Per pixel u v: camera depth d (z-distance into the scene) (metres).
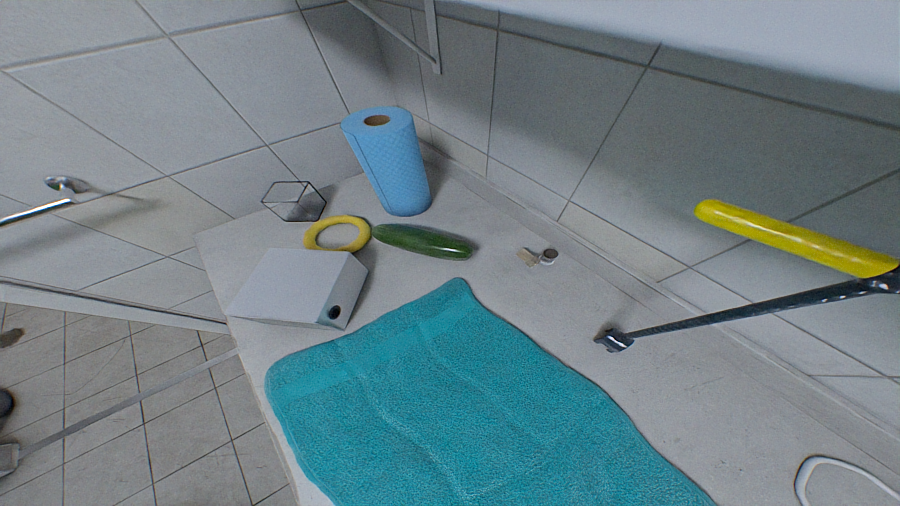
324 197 0.614
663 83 0.224
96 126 0.402
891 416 0.267
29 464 1.053
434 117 0.530
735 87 0.195
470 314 0.420
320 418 0.348
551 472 0.304
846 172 0.183
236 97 0.458
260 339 0.423
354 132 0.372
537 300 0.434
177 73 0.400
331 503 0.303
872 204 0.184
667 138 0.250
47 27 0.316
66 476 1.023
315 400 0.362
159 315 0.762
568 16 0.067
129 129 0.423
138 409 1.147
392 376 0.373
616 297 0.429
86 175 0.442
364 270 0.465
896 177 0.169
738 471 0.299
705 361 0.367
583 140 0.317
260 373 0.392
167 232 0.588
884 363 0.241
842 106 0.166
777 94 0.182
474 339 0.399
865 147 0.170
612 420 0.328
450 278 0.468
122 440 1.083
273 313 0.354
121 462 1.039
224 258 0.524
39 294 0.550
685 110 0.226
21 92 0.344
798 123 0.184
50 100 0.361
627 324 0.403
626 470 0.301
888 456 0.283
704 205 0.152
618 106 0.263
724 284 0.306
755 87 0.188
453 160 0.574
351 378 0.376
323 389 0.367
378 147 0.385
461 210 0.564
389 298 0.452
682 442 0.317
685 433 0.322
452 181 0.621
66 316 1.439
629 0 0.056
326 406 0.354
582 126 0.306
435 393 0.358
